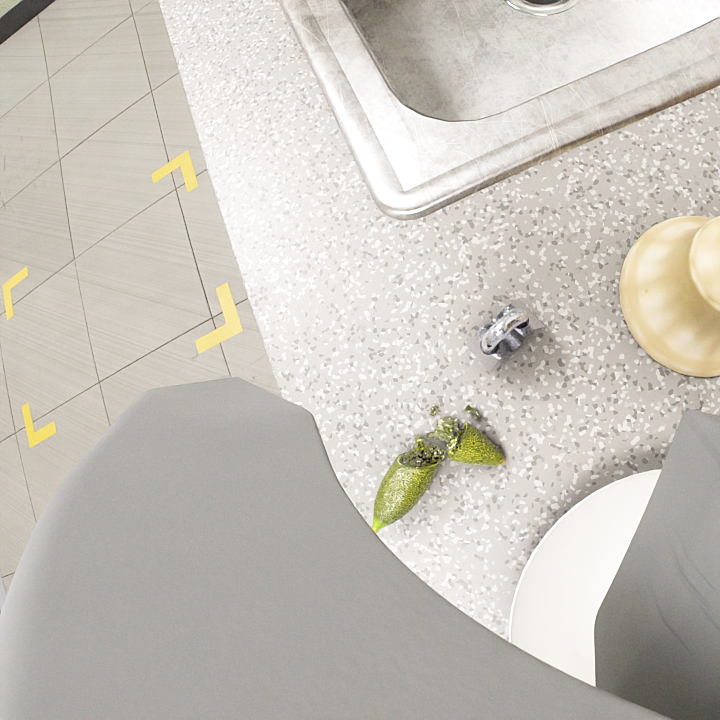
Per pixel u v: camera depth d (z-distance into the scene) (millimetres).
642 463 224
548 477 235
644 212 237
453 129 267
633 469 225
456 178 261
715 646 66
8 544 1489
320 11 303
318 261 281
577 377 237
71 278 1531
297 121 297
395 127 276
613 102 244
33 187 1657
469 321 255
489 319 252
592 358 236
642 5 414
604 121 243
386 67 477
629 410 229
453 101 453
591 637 215
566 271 245
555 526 213
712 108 232
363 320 270
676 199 233
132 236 1474
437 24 469
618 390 231
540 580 216
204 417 56
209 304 1362
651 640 80
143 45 1597
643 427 226
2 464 1533
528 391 243
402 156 273
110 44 1652
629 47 413
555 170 252
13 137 1742
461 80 454
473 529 242
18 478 1503
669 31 404
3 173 1728
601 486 228
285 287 285
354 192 281
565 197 249
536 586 215
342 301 274
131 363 1415
